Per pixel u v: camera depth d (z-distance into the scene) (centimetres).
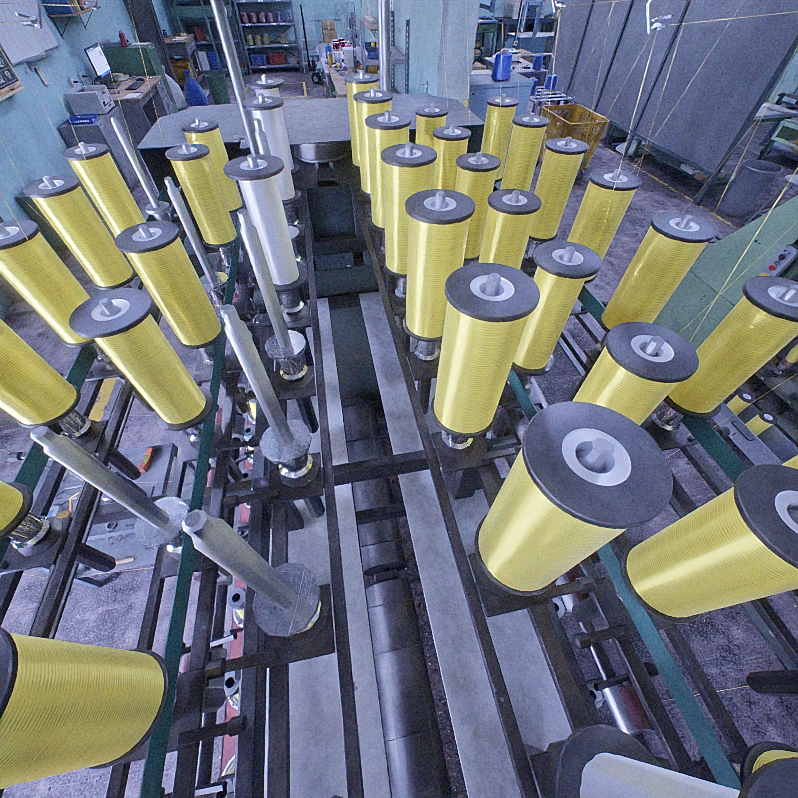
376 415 185.4
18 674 20.5
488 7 288.1
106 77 481.0
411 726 106.2
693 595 31.7
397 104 126.2
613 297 61.4
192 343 61.2
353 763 31.6
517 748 32.1
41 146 370.1
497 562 30.9
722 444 52.2
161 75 535.2
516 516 24.7
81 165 70.7
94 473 32.8
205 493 65.0
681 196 437.0
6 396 46.9
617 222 64.1
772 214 183.8
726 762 31.8
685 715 35.6
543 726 62.2
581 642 40.3
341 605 39.2
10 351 45.2
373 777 58.5
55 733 22.5
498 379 36.2
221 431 59.9
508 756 59.9
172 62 749.7
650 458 21.0
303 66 924.2
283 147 76.6
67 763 24.6
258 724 52.7
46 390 49.9
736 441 199.8
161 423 51.4
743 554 26.1
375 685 65.8
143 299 40.9
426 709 110.0
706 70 392.5
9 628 162.3
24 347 47.2
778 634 42.7
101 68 472.1
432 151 53.0
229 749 83.1
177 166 70.5
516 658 68.2
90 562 56.5
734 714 142.4
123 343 39.9
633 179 61.0
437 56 274.2
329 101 129.3
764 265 190.5
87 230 65.1
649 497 19.5
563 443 21.8
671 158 465.1
